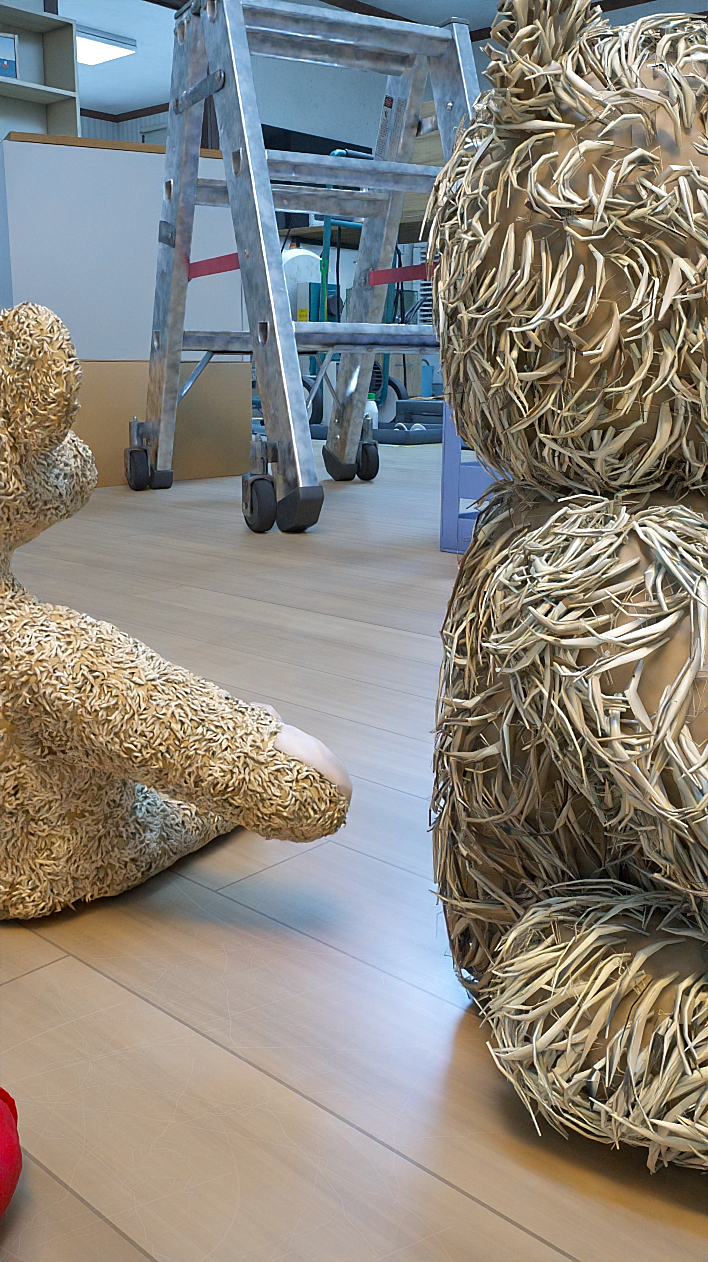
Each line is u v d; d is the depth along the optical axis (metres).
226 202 1.909
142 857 0.483
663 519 0.290
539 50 0.292
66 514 0.461
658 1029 0.295
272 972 0.432
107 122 9.488
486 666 0.357
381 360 6.603
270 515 1.549
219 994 0.417
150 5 6.591
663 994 0.303
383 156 2.004
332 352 1.612
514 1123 0.347
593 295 0.296
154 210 2.918
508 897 0.364
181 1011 0.406
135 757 0.410
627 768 0.275
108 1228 0.303
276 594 1.150
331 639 0.962
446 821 0.377
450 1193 0.317
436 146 4.193
